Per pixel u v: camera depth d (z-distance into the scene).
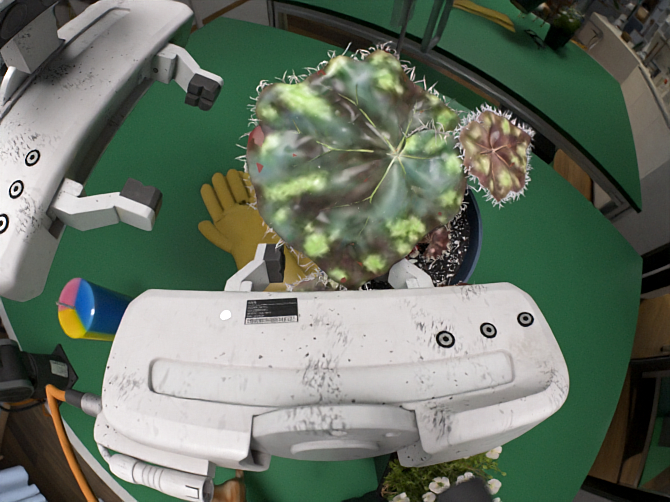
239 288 0.134
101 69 0.090
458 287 0.126
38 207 0.068
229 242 0.399
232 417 0.078
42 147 0.070
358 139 0.118
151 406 0.077
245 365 0.095
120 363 0.088
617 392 0.347
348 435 0.073
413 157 0.120
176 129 0.486
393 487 0.234
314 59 0.567
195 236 0.417
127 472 0.063
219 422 0.076
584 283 0.423
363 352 0.100
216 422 0.076
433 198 0.126
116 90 0.096
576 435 0.324
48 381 0.263
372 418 0.070
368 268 0.143
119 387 0.079
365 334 0.106
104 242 0.404
